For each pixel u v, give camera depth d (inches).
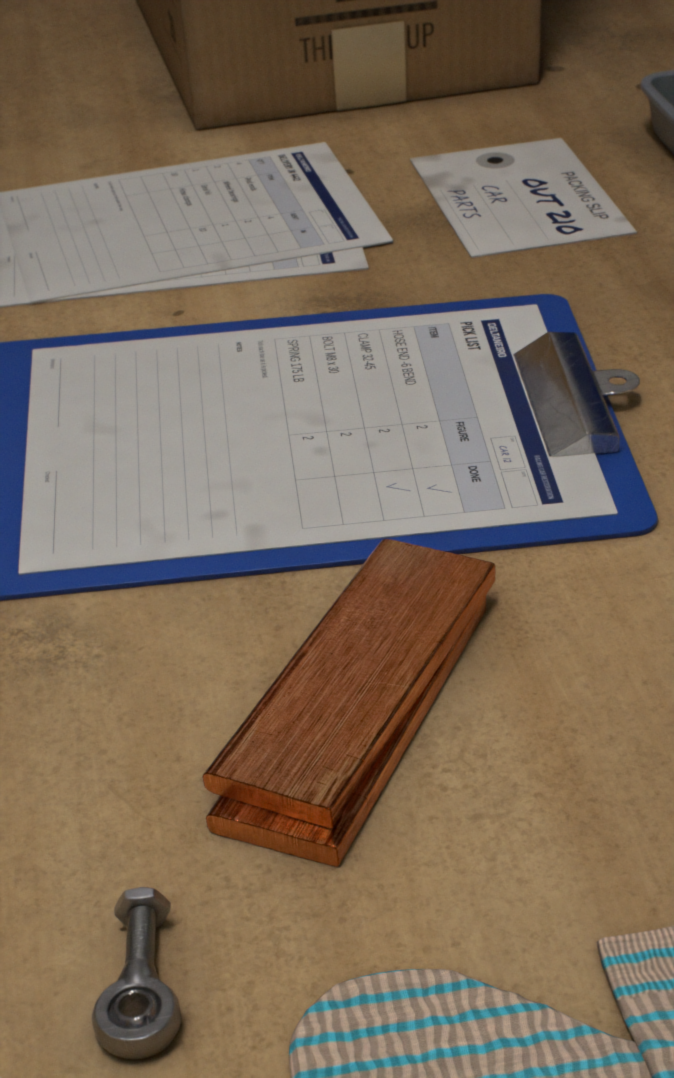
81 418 34.01
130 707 27.72
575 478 32.00
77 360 35.71
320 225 40.26
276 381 34.88
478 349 35.64
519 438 33.07
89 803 26.09
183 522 31.25
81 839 25.52
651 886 24.53
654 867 24.80
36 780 26.49
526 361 34.98
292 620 29.31
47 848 25.39
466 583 28.56
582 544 30.73
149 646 28.88
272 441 33.21
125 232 40.24
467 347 35.71
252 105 44.67
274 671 28.31
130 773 26.56
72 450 33.15
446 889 24.58
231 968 23.59
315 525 31.08
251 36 43.54
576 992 23.12
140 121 45.32
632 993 22.87
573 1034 22.39
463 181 41.96
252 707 27.65
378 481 32.09
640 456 32.81
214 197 41.53
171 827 25.66
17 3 52.23
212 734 27.18
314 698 26.48
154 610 29.61
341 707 26.30
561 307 36.98
